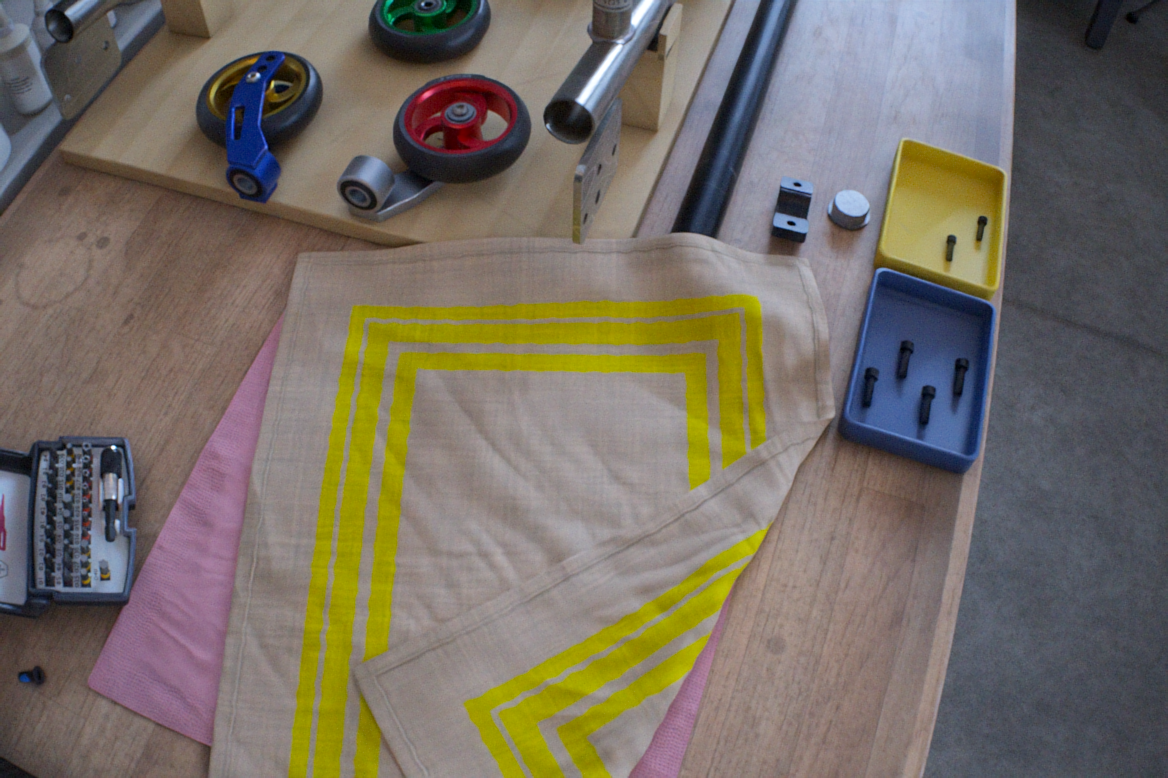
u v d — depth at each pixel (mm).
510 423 611
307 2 814
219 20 790
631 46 608
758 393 622
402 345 640
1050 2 2380
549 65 765
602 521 578
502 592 554
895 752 508
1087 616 1477
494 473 593
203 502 579
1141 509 1580
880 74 801
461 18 798
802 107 773
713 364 631
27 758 488
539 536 572
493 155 662
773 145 748
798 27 831
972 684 1422
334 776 495
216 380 627
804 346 626
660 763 505
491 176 677
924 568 567
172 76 763
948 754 1364
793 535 578
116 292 664
